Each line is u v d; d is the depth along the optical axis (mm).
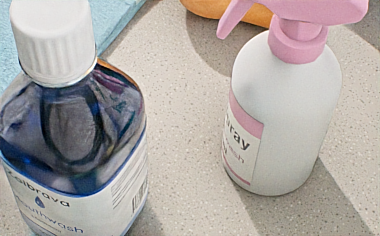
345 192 539
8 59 579
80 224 444
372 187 542
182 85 583
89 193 412
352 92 585
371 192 540
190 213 527
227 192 536
